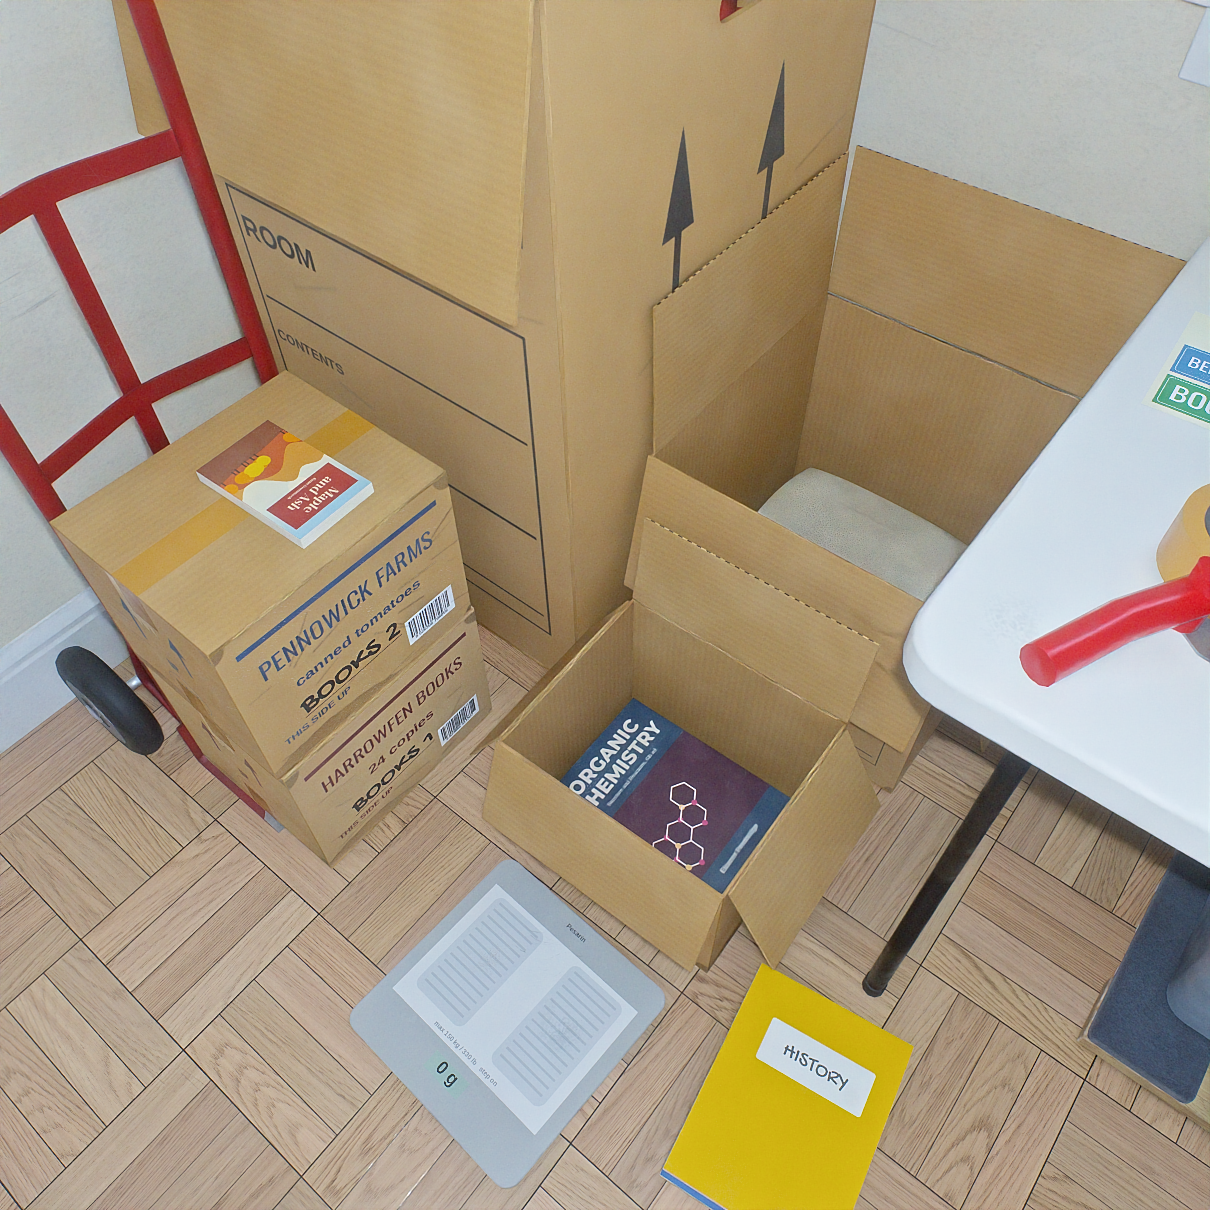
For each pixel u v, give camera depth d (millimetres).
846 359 1633
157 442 1253
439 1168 1210
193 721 1391
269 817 1488
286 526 1098
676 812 1406
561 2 834
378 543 1141
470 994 1311
